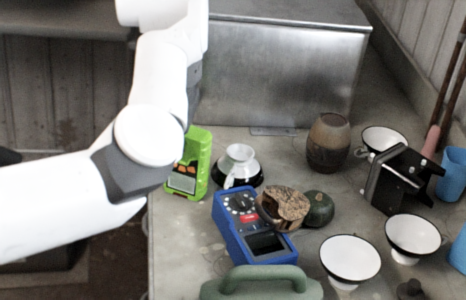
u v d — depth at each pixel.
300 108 1.297
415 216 1.077
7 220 0.553
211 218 1.038
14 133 1.963
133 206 0.658
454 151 1.211
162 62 0.768
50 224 0.585
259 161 1.200
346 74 1.276
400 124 1.436
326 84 1.278
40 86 1.895
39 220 0.576
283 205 0.985
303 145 1.278
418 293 0.977
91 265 2.040
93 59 1.889
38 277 1.946
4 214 0.552
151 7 0.827
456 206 1.214
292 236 1.043
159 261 0.935
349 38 1.228
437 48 1.440
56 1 1.679
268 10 1.193
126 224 2.222
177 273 0.923
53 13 1.618
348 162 1.261
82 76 1.912
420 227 1.076
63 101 1.944
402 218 1.075
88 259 2.048
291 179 1.174
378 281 0.998
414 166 1.121
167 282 0.905
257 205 0.967
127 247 2.139
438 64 1.442
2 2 1.608
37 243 0.585
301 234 1.052
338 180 1.203
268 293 0.867
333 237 0.986
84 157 0.636
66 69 1.885
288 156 1.234
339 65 1.259
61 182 0.600
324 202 1.062
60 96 1.932
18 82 1.870
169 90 0.748
